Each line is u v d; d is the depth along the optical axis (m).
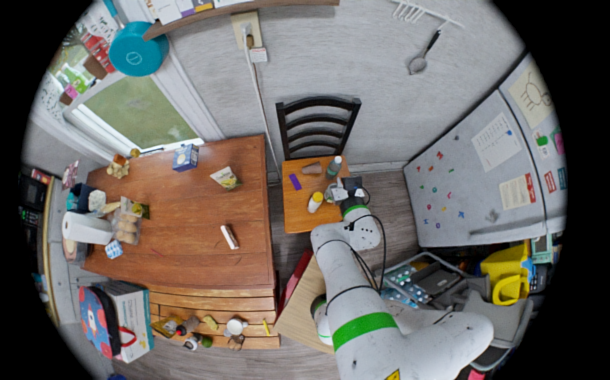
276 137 1.003
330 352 0.650
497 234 0.569
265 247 0.712
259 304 0.923
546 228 0.281
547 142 0.249
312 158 1.027
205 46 0.427
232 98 0.673
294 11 0.363
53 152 0.551
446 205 1.026
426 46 0.437
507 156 0.515
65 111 0.415
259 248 0.711
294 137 0.877
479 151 0.702
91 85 0.408
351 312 0.264
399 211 1.541
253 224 0.738
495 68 0.410
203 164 0.818
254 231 0.730
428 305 0.754
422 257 1.413
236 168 0.809
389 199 1.575
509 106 0.451
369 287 0.317
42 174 0.591
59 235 0.748
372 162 1.493
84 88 0.400
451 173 0.956
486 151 0.652
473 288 0.706
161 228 0.732
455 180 0.926
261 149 0.834
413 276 0.999
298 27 0.415
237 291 0.944
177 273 0.676
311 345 0.664
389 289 1.281
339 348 0.227
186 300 0.918
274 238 1.494
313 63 0.552
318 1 0.258
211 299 0.926
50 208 0.685
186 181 0.795
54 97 0.300
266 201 0.765
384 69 0.572
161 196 0.776
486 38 0.295
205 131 0.827
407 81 0.622
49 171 0.691
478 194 0.742
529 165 0.383
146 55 0.326
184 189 0.784
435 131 1.017
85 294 0.511
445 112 0.808
